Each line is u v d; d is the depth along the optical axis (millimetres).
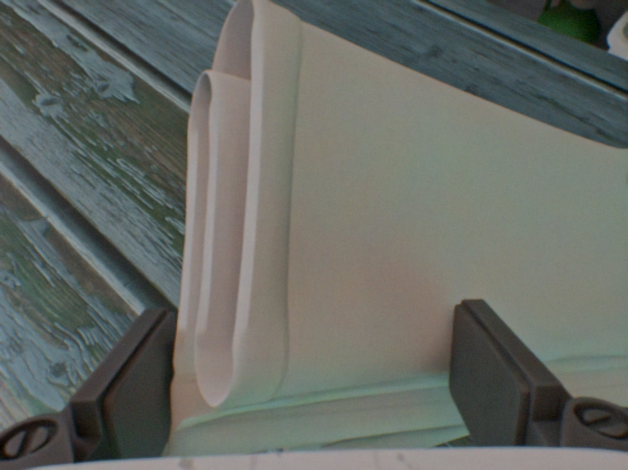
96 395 79
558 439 76
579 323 164
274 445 120
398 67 124
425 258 125
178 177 416
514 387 83
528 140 157
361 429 132
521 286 148
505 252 150
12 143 434
